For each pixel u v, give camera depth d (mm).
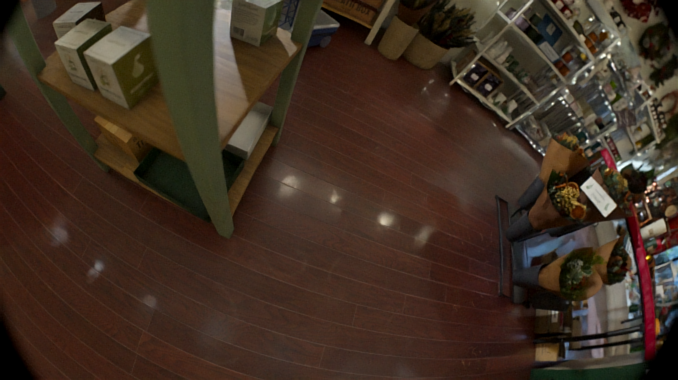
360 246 818
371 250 826
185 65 144
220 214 454
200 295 558
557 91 1384
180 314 509
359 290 740
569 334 819
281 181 824
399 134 1181
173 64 144
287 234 745
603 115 1550
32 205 384
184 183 575
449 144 1324
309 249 748
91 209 507
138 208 586
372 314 713
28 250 324
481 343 785
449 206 1080
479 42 1532
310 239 766
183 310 518
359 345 647
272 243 713
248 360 518
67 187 485
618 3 702
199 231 641
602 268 570
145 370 381
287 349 573
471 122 1596
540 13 1210
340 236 809
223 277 609
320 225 802
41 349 216
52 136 503
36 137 459
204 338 504
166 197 527
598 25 968
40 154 454
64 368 239
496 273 1003
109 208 540
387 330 701
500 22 1441
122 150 522
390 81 1404
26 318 227
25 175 394
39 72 207
